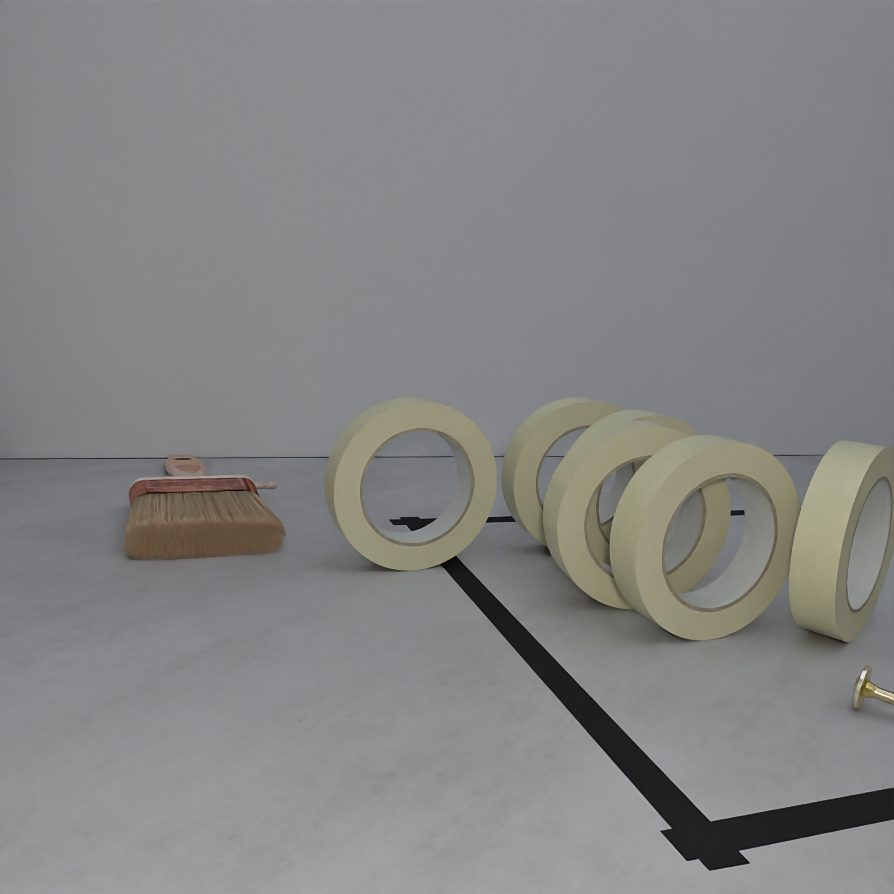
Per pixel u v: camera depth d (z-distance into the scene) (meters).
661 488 0.437
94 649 0.410
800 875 0.277
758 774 0.337
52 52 0.751
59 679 0.378
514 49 0.886
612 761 0.339
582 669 0.423
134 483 0.655
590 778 0.326
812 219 1.049
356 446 0.524
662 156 0.965
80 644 0.415
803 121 1.017
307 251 0.857
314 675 0.398
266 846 0.275
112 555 0.548
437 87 0.867
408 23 0.846
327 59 0.827
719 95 0.974
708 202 0.996
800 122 1.016
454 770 0.326
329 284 0.870
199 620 0.453
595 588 0.500
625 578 0.453
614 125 0.939
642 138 0.953
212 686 0.381
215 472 0.802
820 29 1.000
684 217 0.990
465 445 0.553
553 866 0.274
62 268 0.787
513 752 0.341
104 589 0.489
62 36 0.751
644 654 0.446
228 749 0.330
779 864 0.282
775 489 0.468
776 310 1.058
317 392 0.888
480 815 0.299
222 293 0.838
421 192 0.883
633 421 0.508
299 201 0.845
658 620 0.453
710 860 0.282
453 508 0.576
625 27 0.921
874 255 1.091
